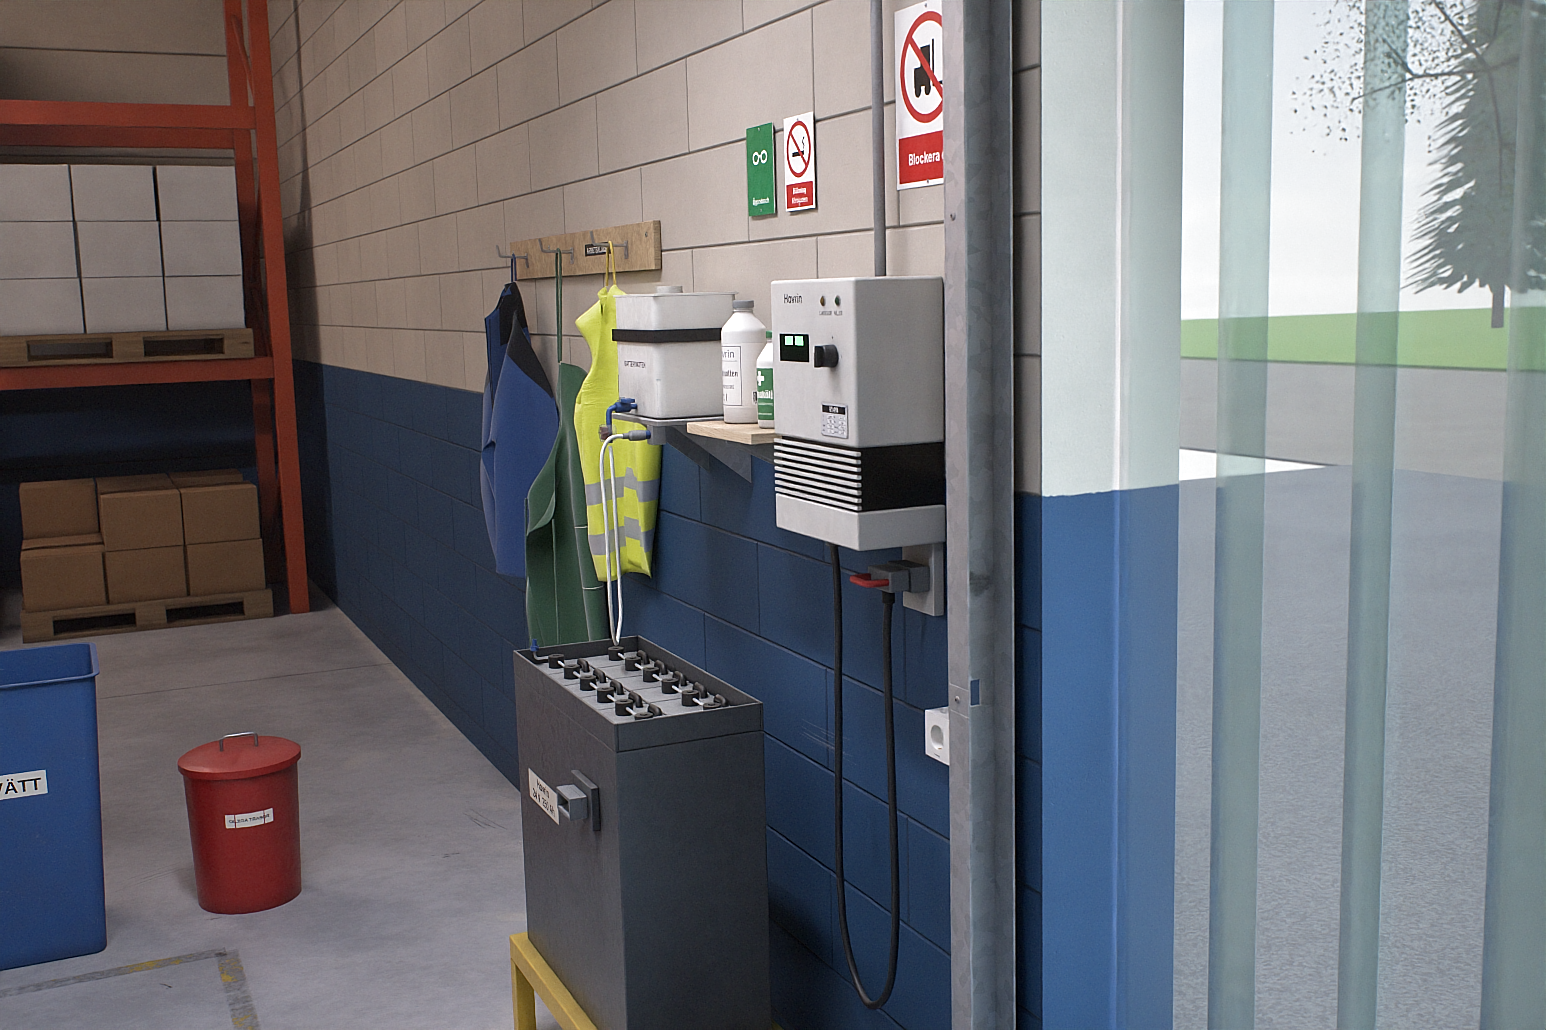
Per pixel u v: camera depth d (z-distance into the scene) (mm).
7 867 3756
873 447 2387
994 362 2241
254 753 4134
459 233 5166
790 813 3103
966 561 2213
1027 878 2329
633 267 3606
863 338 2345
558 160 4123
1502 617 1658
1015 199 2209
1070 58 2149
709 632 3420
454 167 5153
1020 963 2367
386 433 6614
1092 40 2160
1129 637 2313
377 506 6956
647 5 3443
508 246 4636
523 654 3205
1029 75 2153
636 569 3707
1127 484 2247
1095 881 2341
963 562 2220
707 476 3354
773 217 2943
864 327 2344
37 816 3766
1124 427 2242
